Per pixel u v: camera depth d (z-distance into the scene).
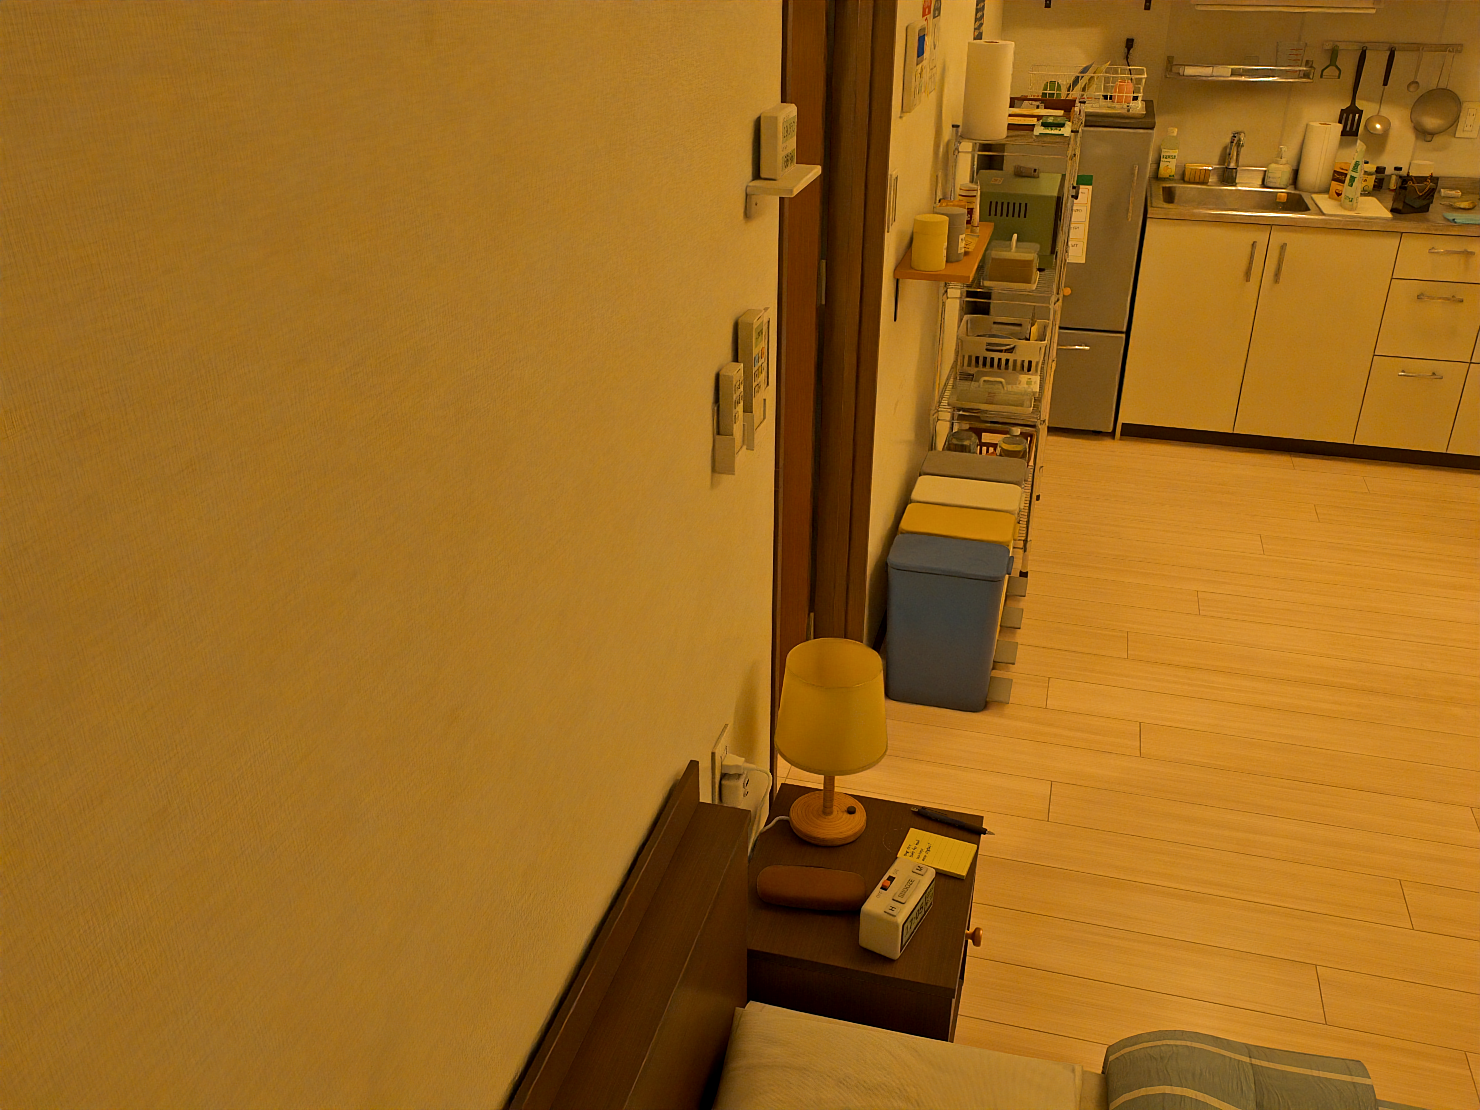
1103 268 4.443
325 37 0.691
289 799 0.747
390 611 0.836
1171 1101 1.444
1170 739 3.017
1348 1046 2.200
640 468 1.297
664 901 1.445
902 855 1.928
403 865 0.897
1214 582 3.729
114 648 0.590
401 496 0.831
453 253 0.860
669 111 1.250
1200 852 2.654
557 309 1.042
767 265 1.710
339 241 0.727
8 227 0.504
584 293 1.094
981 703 3.101
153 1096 0.658
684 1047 1.414
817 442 2.893
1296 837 2.698
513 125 0.924
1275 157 4.698
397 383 0.809
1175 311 4.461
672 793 1.568
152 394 0.594
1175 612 3.567
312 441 0.725
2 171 0.498
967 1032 2.223
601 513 1.202
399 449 0.822
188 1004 0.677
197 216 0.609
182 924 0.664
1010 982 2.328
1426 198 4.255
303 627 0.739
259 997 0.742
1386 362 4.353
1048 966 2.364
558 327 1.049
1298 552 3.907
